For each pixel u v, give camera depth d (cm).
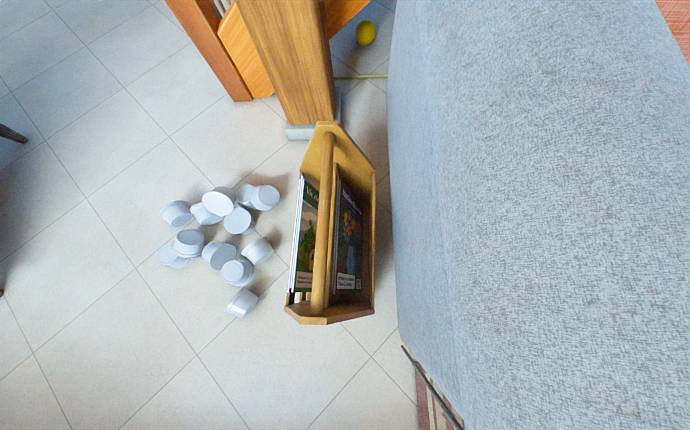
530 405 12.0
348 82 95.6
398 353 67.1
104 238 81.0
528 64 14.9
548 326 11.9
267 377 66.8
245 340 69.8
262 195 73.3
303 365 67.3
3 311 75.4
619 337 10.2
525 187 13.7
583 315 11.0
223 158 88.0
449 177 19.4
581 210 11.9
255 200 74.4
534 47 15.0
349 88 94.7
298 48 56.3
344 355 67.5
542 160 13.3
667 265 10.0
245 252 69.1
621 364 10.0
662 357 9.5
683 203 10.5
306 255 53.7
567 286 11.5
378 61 98.0
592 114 12.5
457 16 20.0
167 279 76.0
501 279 14.0
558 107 13.5
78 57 106.5
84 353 70.8
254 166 86.4
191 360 68.9
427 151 28.2
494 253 14.6
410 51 36.7
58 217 84.1
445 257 21.2
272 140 89.3
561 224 12.2
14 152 93.0
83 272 77.9
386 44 100.5
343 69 97.6
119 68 103.4
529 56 15.0
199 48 73.6
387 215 78.9
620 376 9.9
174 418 65.0
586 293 11.1
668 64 12.7
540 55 14.6
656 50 12.9
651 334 9.7
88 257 79.3
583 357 10.7
